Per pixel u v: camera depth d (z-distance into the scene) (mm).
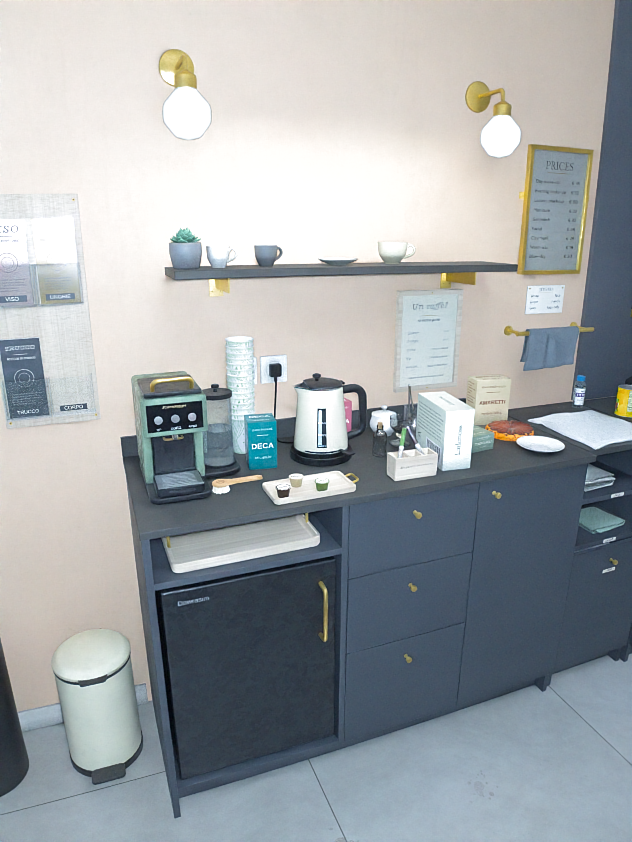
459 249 1937
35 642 1796
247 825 1570
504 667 1896
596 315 2206
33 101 1396
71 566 1769
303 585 1514
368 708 1725
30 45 1359
